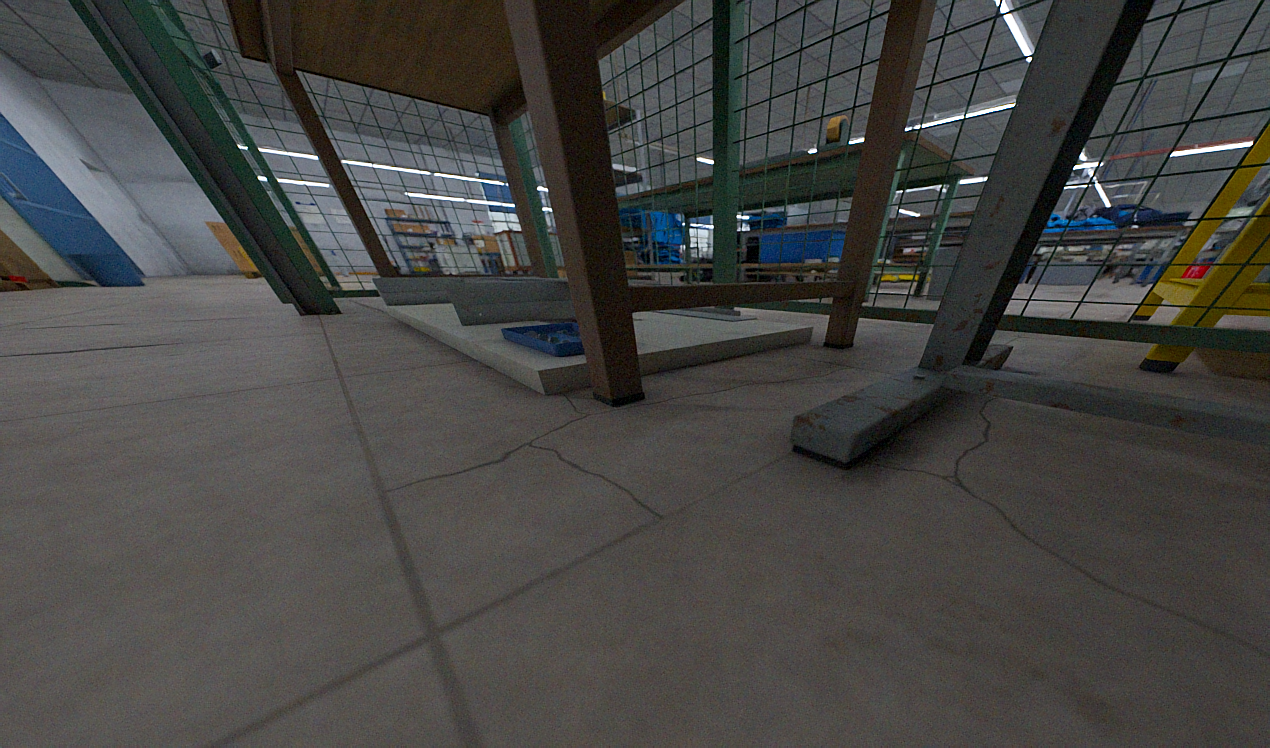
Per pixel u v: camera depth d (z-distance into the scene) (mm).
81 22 4974
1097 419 362
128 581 169
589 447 299
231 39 5326
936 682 129
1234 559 185
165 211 7769
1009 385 299
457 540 196
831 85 6557
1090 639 144
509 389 444
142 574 173
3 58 5689
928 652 139
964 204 17940
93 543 192
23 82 5855
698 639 144
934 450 297
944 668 133
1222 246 7199
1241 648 141
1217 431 233
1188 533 203
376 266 1132
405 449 294
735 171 793
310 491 238
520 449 295
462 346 615
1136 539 199
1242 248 439
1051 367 560
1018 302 1788
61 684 127
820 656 137
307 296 1137
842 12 4712
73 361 567
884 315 702
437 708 121
